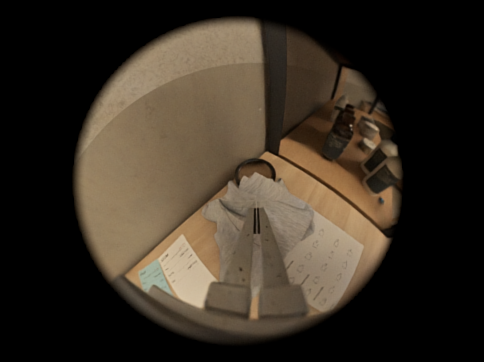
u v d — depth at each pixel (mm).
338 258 100
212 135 157
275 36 59
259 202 154
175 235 190
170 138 113
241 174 211
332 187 181
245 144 229
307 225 122
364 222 115
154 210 152
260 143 269
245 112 170
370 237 94
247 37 67
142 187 116
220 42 62
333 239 121
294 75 176
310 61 166
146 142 92
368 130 207
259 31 63
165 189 150
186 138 130
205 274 137
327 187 195
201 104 112
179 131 116
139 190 114
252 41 75
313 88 288
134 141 80
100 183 64
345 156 215
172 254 164
